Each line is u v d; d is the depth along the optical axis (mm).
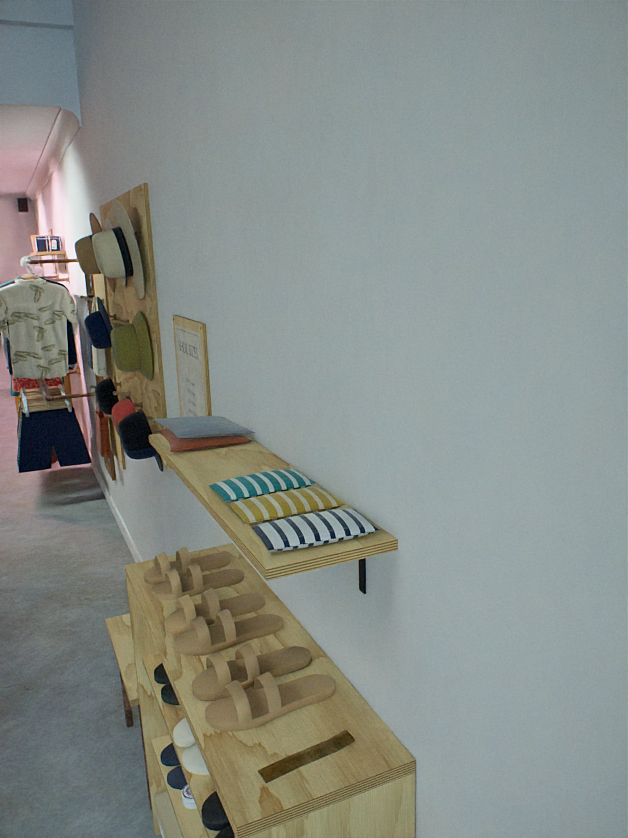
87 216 4160
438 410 955
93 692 2819
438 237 903
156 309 2582
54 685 2871
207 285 1934
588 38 641
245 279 1630
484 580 905
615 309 655
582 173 670
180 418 1729
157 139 2266
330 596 1397
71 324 4911
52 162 5665
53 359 4836
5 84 3708
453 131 845
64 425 4933
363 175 1061
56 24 3685
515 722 881
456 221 863
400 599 1125
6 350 4936
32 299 4710
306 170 1246
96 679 2906
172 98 2030
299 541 1064
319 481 1374
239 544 1127
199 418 1733
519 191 754
